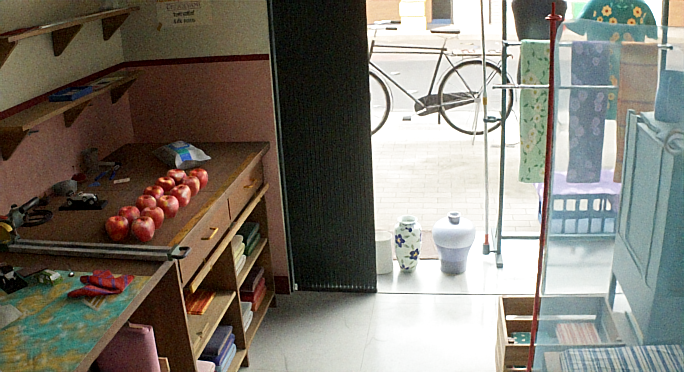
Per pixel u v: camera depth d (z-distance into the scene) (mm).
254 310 2950
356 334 2929
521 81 3099
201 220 2090
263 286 3093
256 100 2981
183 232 1989
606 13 3169
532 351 2092
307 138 3041
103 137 2828
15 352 1352
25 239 1923
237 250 2700
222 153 2788
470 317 3010
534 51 3038
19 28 2164
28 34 1978
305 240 3225
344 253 3218
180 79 2998
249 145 2885
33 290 1640
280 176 3121
